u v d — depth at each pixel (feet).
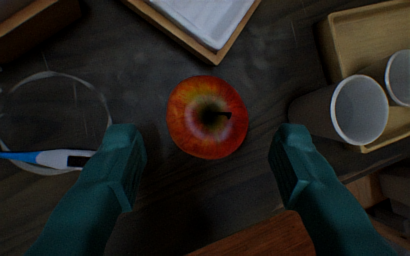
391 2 0.597
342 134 0.395
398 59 0.548
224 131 0.335
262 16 0.583
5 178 0.443
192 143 0.343
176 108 0.339
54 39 0.466
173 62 0.526
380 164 0.675
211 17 0.472
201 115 0.353
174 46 0.526
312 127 0.479
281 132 0.284
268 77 0.586
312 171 0.223
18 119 0.449
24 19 0.353
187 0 0.454
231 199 0.559
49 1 0.361
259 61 0.580
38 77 0.458
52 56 0.465
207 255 3.524
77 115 0.475
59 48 0.468
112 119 0.492
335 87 0.402
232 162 0.560
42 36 0.431
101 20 0.488
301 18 0.611
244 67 0.569
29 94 0.454
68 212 0.166
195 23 0.463
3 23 0.346
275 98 0.590
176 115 0.338
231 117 0.340
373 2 0.673
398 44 0.670
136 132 0.287
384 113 0.424
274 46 0.590
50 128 0.463
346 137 0.396
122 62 0.498
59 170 0.466
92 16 0.484
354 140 0.404
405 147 0.700
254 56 0.576
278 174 0.269
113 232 0.491
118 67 0.496
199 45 0.418
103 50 0.489
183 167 0.530
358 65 0.633
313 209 0.187
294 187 0.211
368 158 0.664
